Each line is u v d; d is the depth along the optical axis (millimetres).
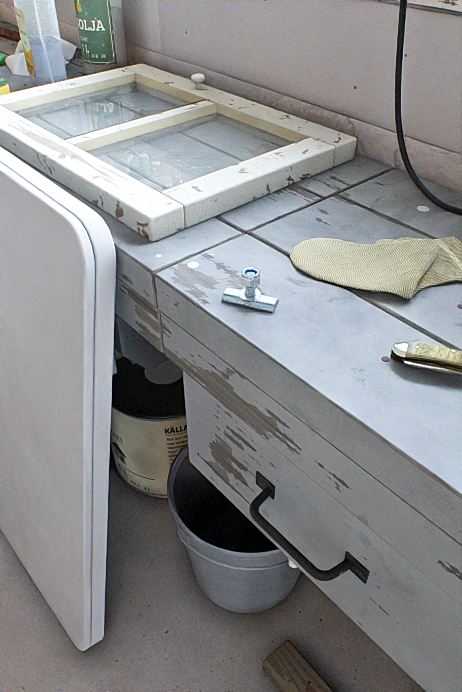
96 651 1031
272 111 857
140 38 1095
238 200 682
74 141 774
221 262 596
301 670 975
